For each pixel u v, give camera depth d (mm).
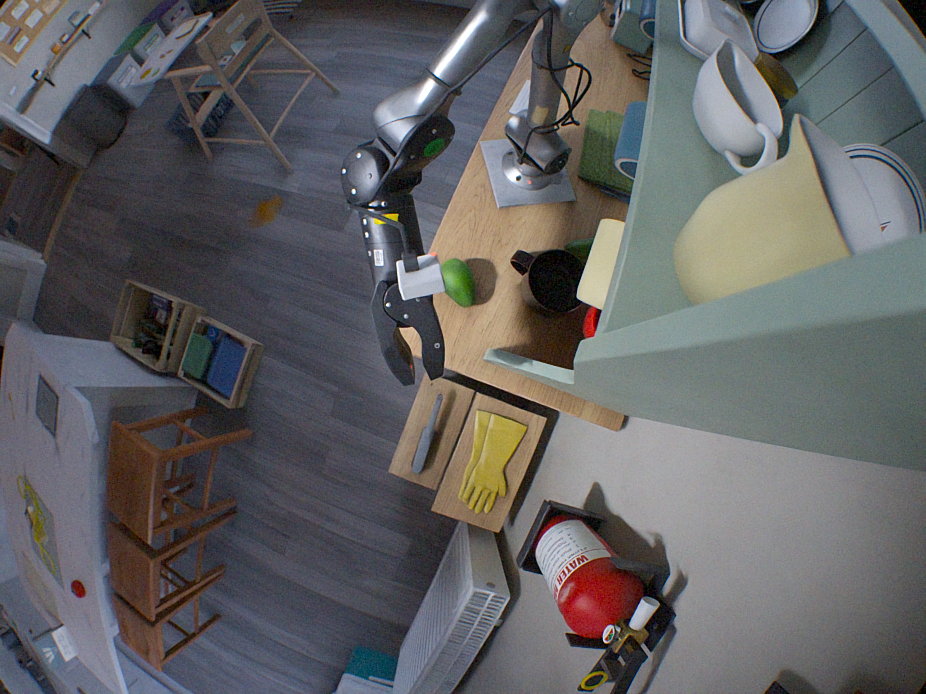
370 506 1521
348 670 1256
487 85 1615
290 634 1484
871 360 57
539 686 484
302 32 1651
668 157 276
